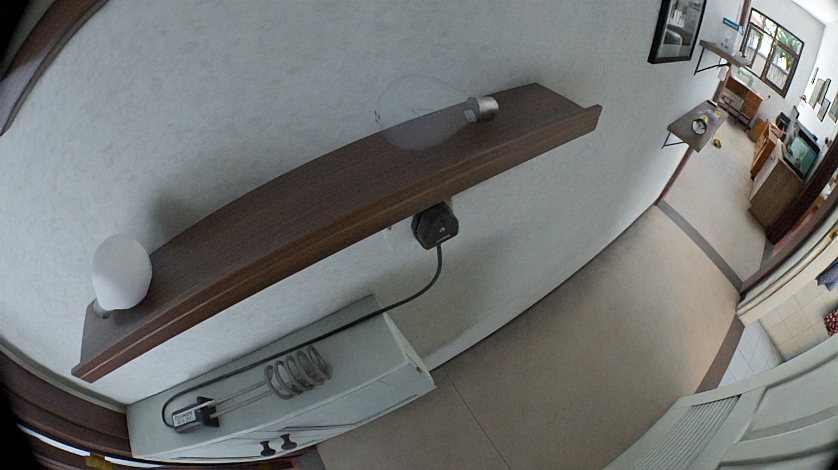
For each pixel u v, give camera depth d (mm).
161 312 117
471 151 184
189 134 140
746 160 2075
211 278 133
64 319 100
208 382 307
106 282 94
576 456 868
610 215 985
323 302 368
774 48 1367
